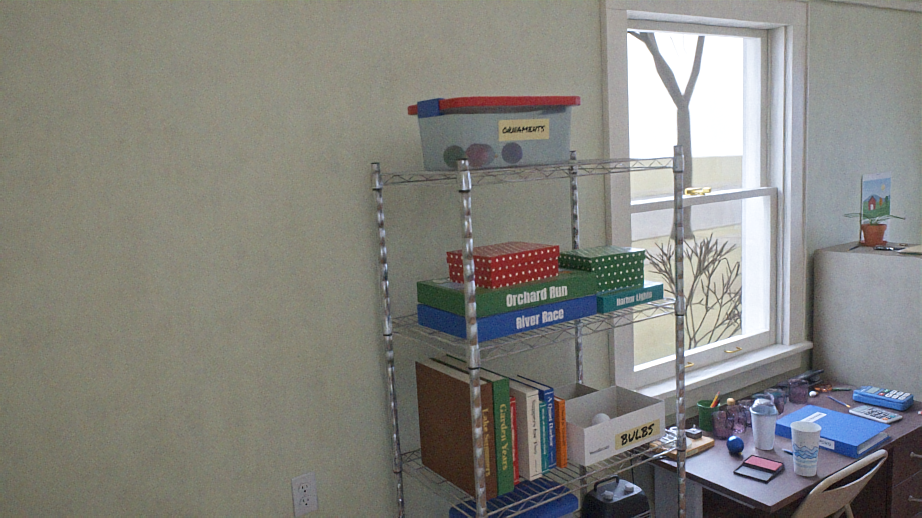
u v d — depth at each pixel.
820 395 2.965
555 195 2.366
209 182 1.744
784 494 2.164
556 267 1.871
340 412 1.998
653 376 2.782
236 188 1.781
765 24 2.927
